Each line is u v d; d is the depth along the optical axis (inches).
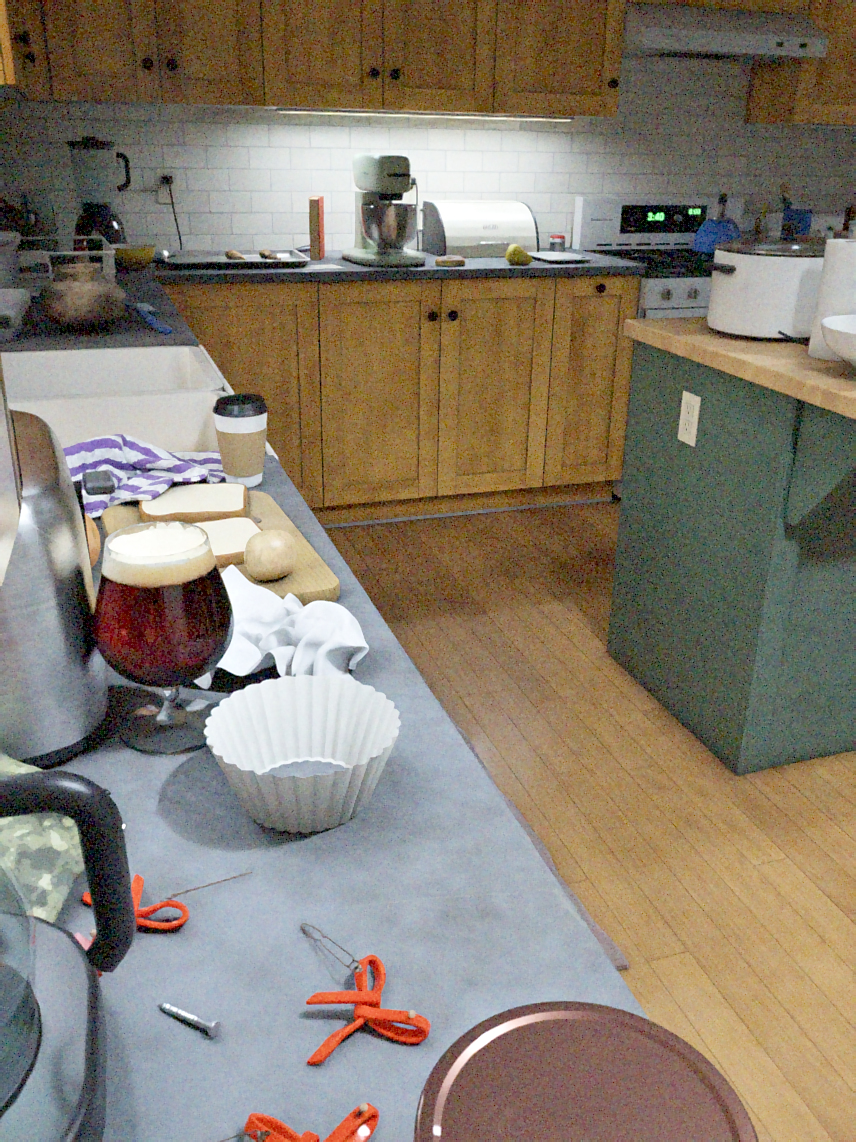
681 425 93.25
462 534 145.53
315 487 141.18
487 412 145.73
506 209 150.51
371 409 139.89
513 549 140.64
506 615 121.12
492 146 155.11
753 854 81.33
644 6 141.29
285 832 25.38
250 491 47.25
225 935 22.08
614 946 71.14
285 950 21.71
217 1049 19.33
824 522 83.85
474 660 110.52
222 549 39.25
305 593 37.10
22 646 25.91
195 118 140.48
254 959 21.46
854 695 92.75
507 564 135.63
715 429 88.58
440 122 151.29
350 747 28.02
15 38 92.12
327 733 28.28
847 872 79.56
